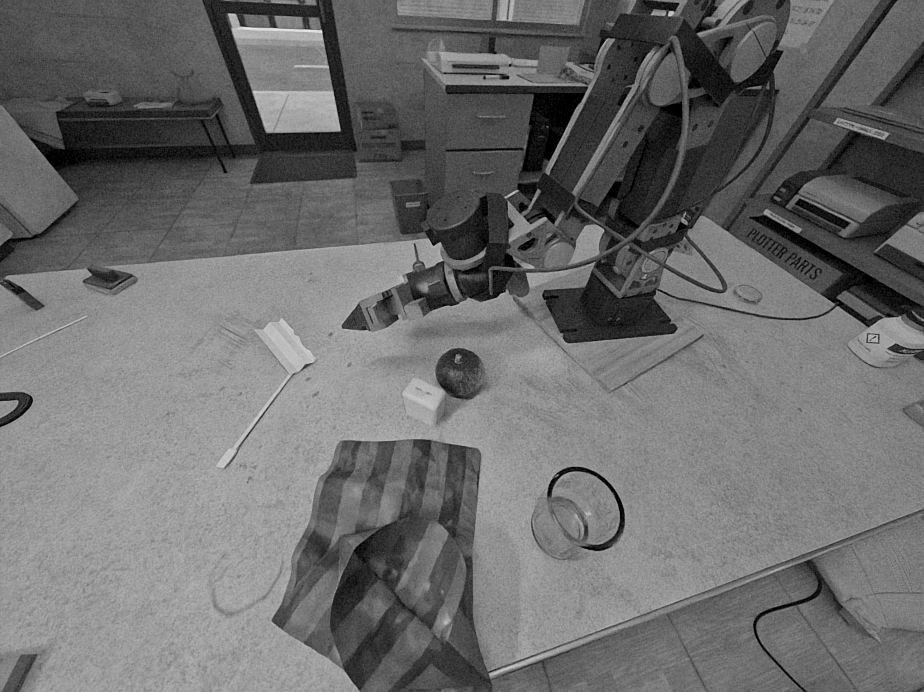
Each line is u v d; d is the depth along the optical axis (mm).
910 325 516
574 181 350
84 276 610
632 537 366
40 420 419
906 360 577
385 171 2952
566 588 331
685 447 443
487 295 401
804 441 458
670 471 419
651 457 430
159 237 2072
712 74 288
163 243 2031
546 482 401
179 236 2091
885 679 872
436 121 1762
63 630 291
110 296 578
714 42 279
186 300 581
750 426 470
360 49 2703
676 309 637
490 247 350
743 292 665
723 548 363
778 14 279
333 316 574
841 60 1310
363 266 676
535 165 1978
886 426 482
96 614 299
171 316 554
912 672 884
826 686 858
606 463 422
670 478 413
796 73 1787
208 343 519
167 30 2373
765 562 356
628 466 421
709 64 281
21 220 1887
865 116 1350
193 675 277
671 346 551
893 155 1498
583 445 437
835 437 465
